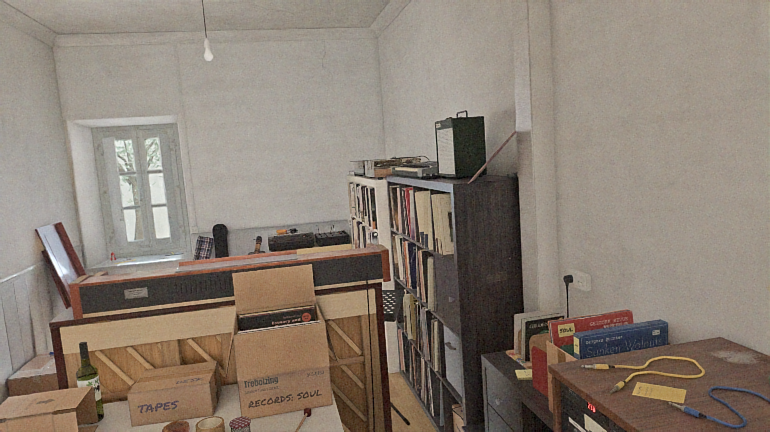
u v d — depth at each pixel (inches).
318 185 229.36
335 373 101.32
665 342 69.14
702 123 63.25
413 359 148.03
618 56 76.84
